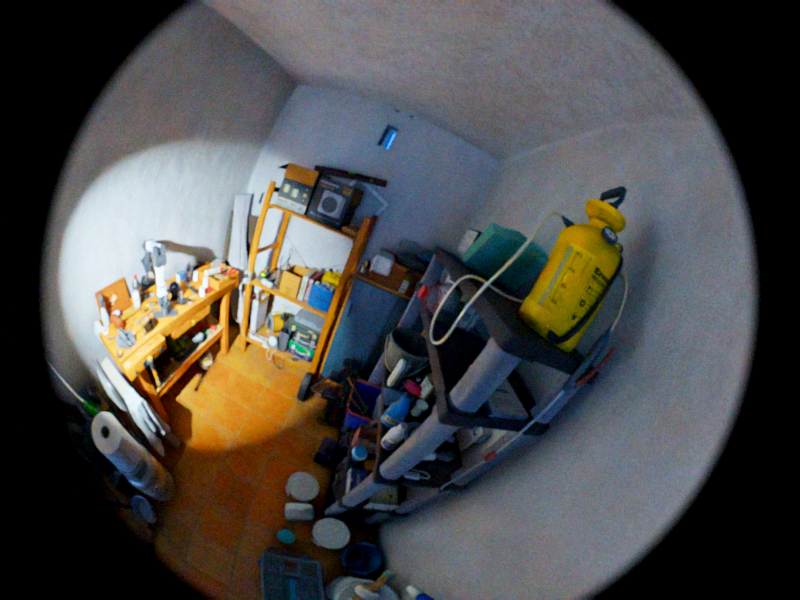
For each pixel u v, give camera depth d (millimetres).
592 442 348
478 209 1975
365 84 1274
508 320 417
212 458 916
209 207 1399
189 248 1333
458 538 496
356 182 1892
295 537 730
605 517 149
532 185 1152
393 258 1891
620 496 159
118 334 509
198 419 1095
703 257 148
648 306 335
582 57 253
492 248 803
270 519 771
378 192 1932
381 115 1648
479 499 575
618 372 378
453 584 293
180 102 497
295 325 1924
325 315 1828
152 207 757
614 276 338
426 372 1280
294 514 795
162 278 814
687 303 201
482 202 1941
